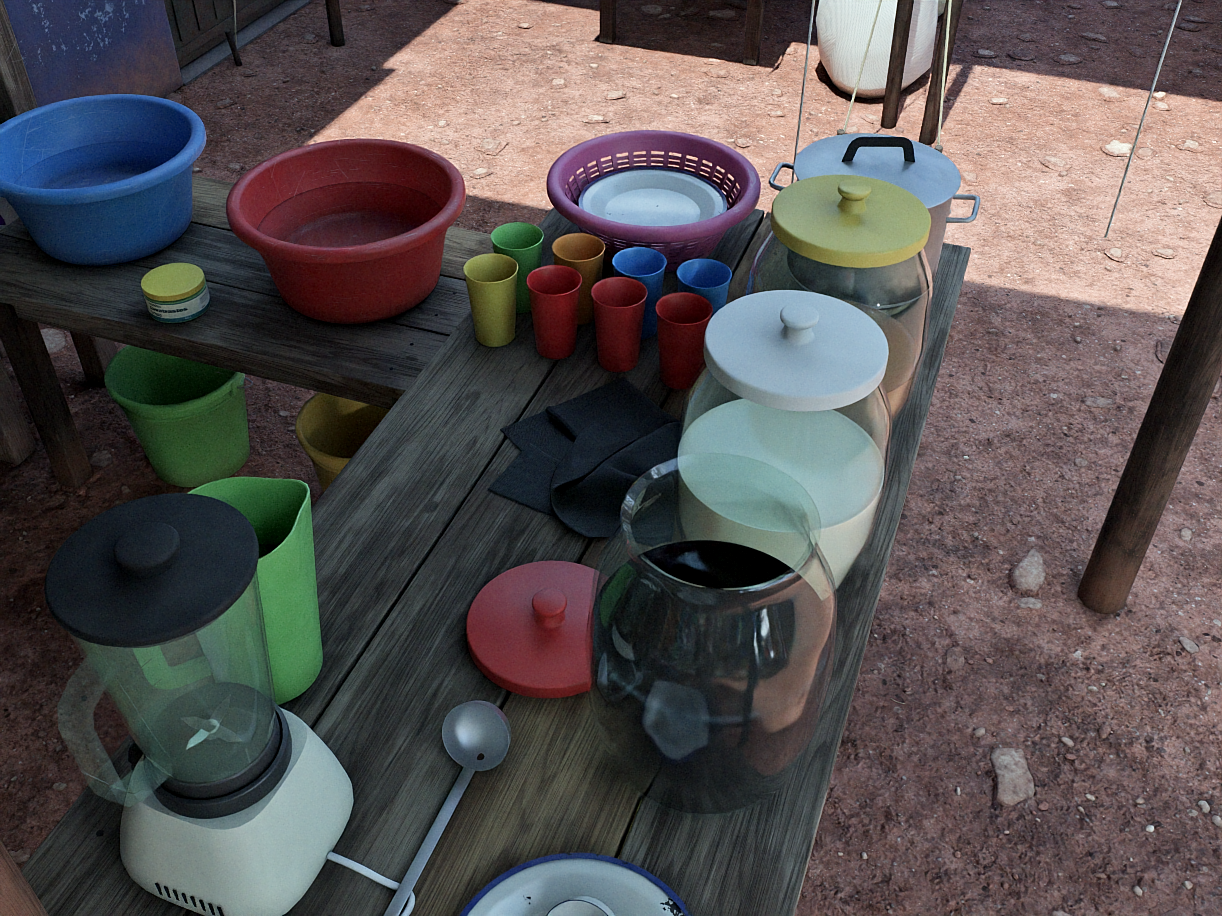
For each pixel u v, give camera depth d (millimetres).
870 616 1336
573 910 1042
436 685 1261
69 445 2595
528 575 1353
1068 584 2464
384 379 2048
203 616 844
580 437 1530
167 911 1070
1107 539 2305
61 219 2190
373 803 1154
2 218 2634
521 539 1423
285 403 2894
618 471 1461
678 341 1580
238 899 1025
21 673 2276
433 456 1535
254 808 1007
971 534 2570
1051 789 2098
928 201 1630
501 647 1274
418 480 1500
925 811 2063
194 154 2252
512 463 1521
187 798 994
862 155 1699
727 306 1239
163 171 2190
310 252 1982
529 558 1400
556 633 1285
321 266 2030
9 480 2684
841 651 1298
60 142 2413
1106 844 2019
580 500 1456
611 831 1133
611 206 1903
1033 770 2124
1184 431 2088
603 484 1451
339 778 1105
